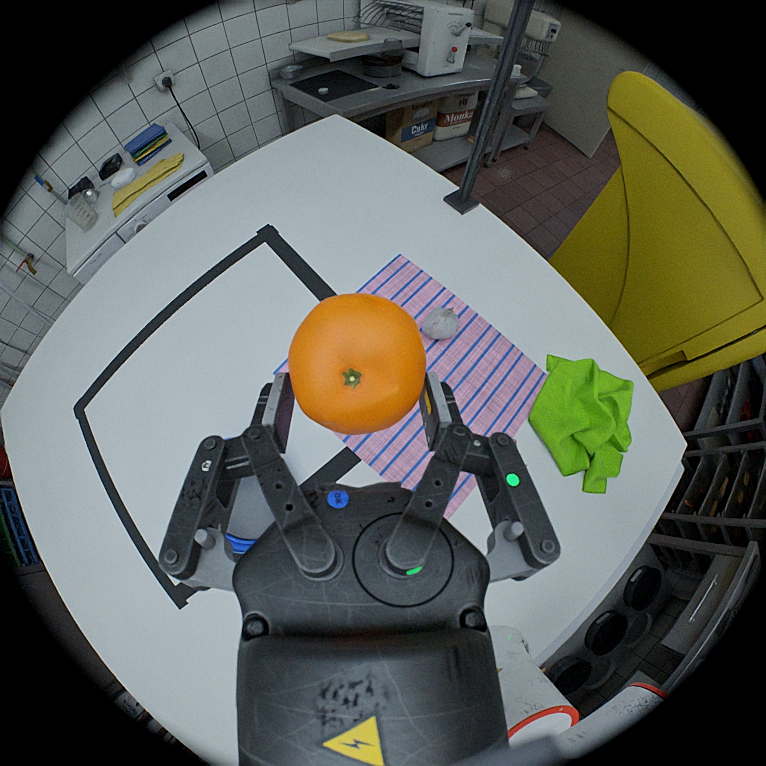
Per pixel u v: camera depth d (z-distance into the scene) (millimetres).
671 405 1455
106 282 516
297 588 74
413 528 84
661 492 453
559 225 1723
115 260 531
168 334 490
